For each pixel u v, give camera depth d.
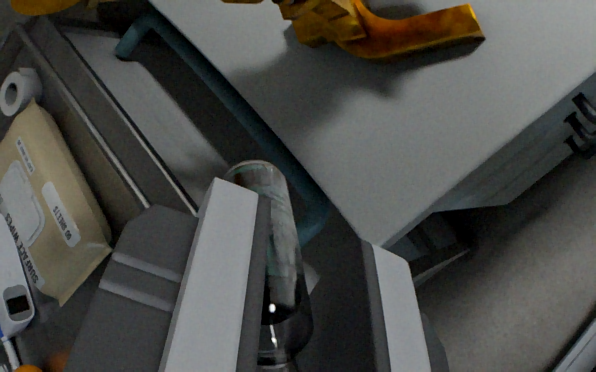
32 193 0.459
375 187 0.351
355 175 0.357
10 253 0.575
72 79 0.457
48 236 0.465
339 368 0.055
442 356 0.059
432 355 0.059
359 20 0.285
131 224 0.052
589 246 0.957
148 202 0.401
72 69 0.453
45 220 0.461
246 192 0.056
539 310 1.076
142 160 0.437
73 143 0.480
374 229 0.362
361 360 0.050
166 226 0.054
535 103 0.264
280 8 0.225
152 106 0.498
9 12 0.454
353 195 0.363
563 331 1.053
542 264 1.041
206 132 0.537
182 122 0.517
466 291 1.173
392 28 0.281
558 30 0.232
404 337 0.051
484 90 0.282
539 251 1.036
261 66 0.367
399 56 0.297
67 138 0.483
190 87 0.581
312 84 0.350
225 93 0.448
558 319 1.053
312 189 0.434
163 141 0.473
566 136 0.541
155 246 0.051
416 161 0.328
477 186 0.472
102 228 0.461
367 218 0.362
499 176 0.502
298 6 0.214
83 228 0.449
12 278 0.574
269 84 0.369
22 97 0.471
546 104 0.260
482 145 0.297
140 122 0.467
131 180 0.403
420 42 0.275
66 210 0.448
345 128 0.349
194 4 0.378
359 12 0.289
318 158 0.368
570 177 0.934
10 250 0.575
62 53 0.454
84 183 0.470
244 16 0.358
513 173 0.553
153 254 0.050
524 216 1.032
